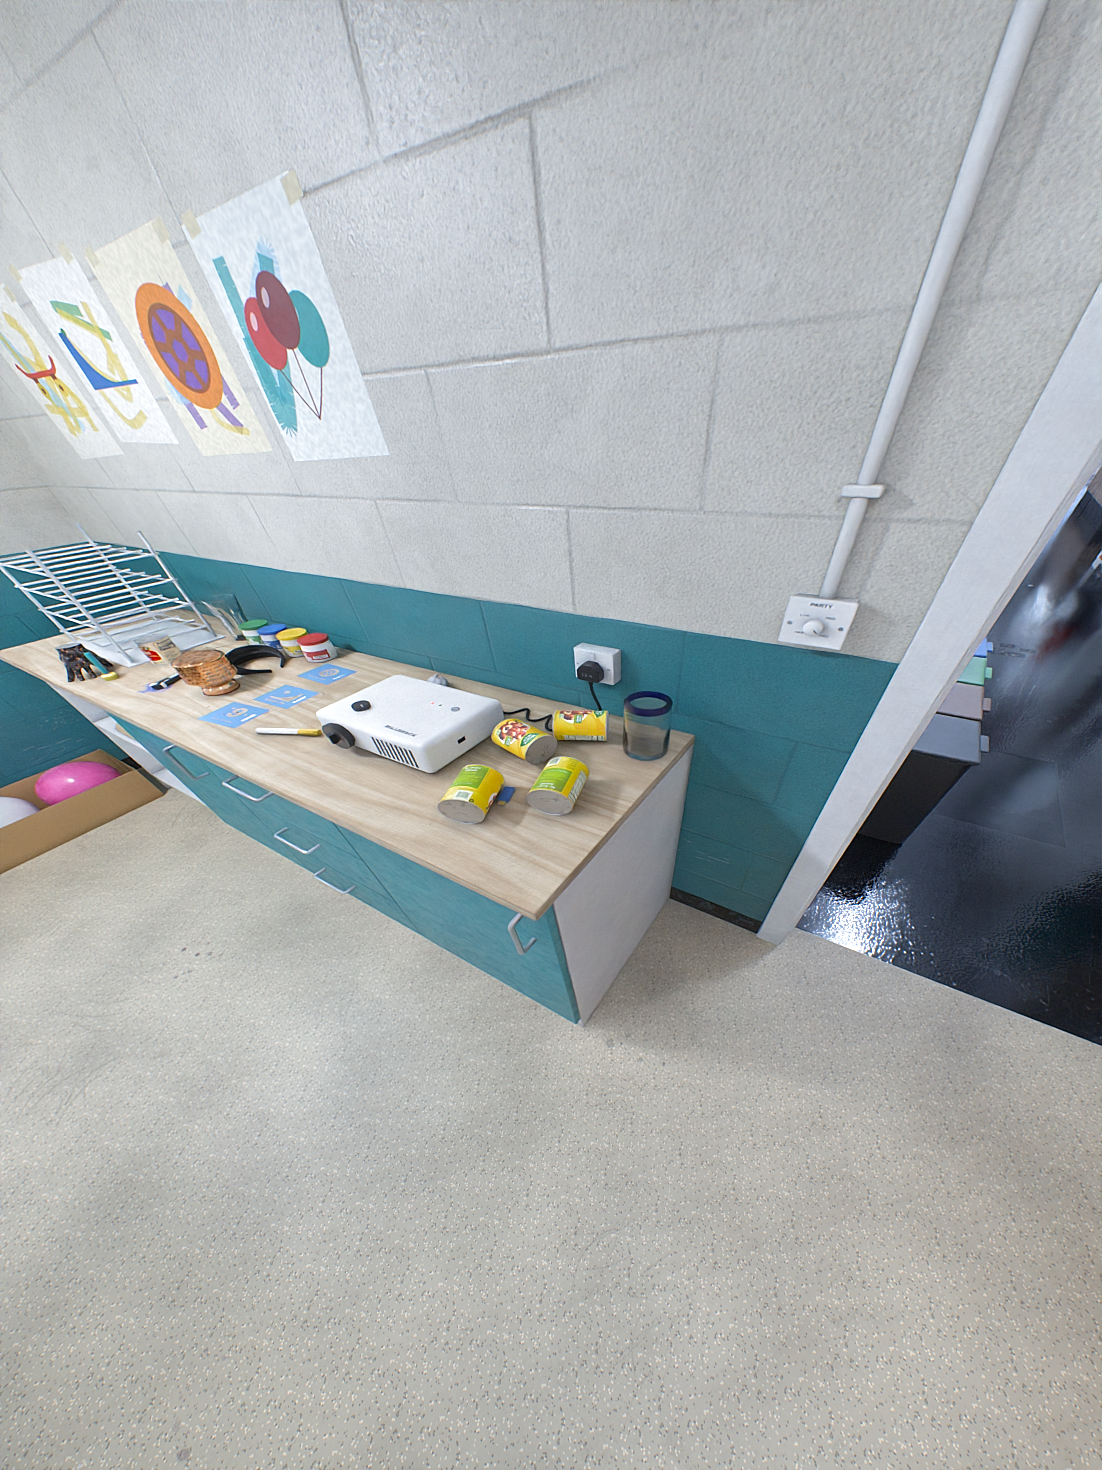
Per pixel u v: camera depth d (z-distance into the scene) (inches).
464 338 26.78
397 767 37.01
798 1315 32.45
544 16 17.70
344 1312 33.49
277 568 52.67
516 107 19.65
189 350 37.20
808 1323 32.15
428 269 25.30
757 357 21.31
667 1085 43.84
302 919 60.51
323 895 63.47
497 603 39.78
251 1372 31.53
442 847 29.83
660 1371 30.82
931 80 14.88
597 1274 34.42
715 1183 38.16
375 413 32.95
